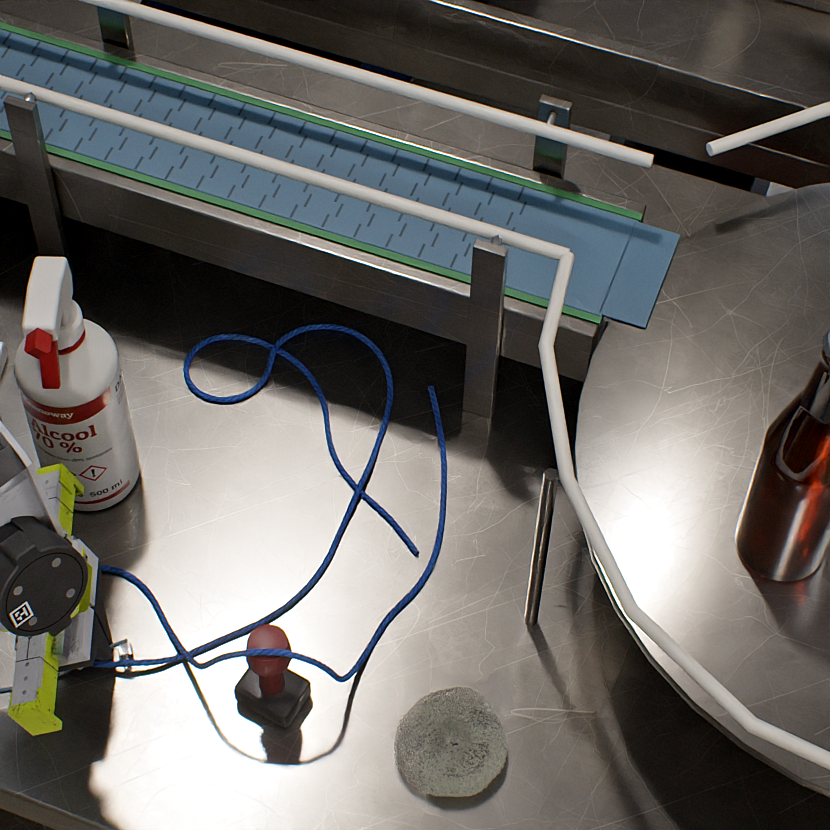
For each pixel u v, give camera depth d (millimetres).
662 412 1306
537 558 1276
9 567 1112
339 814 1276
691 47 1675
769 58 1669
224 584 1371
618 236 1388
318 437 1443
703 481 1276
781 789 1290
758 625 1216
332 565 1381
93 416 1303
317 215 1395
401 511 1407
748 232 1396
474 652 1344
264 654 1242
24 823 1950
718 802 1285
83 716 1313
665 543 1249
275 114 1449
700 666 1126
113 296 1514
